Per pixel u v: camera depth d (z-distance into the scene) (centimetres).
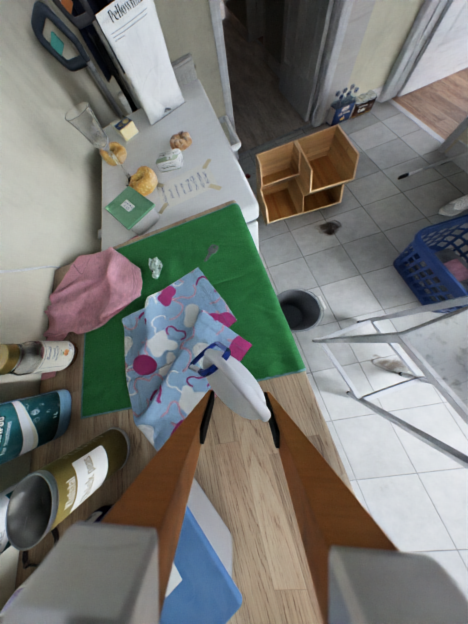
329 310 109.8
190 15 94.9
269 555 20.4
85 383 33.6
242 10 229.1
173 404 28.0
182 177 54.7
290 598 19.0
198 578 17.3
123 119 68.5
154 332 30.8
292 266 124.8
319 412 23.5
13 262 38.7
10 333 34.5
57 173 58.3
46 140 58.3
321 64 138.8
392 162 130.5
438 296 91.9
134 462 27.1
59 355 32.6
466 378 33.4
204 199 49.4
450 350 35.2
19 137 49.6
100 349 35.2
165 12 92.4
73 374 35.0
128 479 26.6
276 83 195.7
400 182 124.1
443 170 119.2
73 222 58.1
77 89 86.9
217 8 94.3
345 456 87.2
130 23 49.3
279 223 138.5
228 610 16.1
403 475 80.4
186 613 16.8
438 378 34.9
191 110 65.6
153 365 30.8
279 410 8.0
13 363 27.0
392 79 137.5
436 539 72.6
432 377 36.3
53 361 31.7
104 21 47.5
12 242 39.8
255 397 6.5
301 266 123.1
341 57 123.3
